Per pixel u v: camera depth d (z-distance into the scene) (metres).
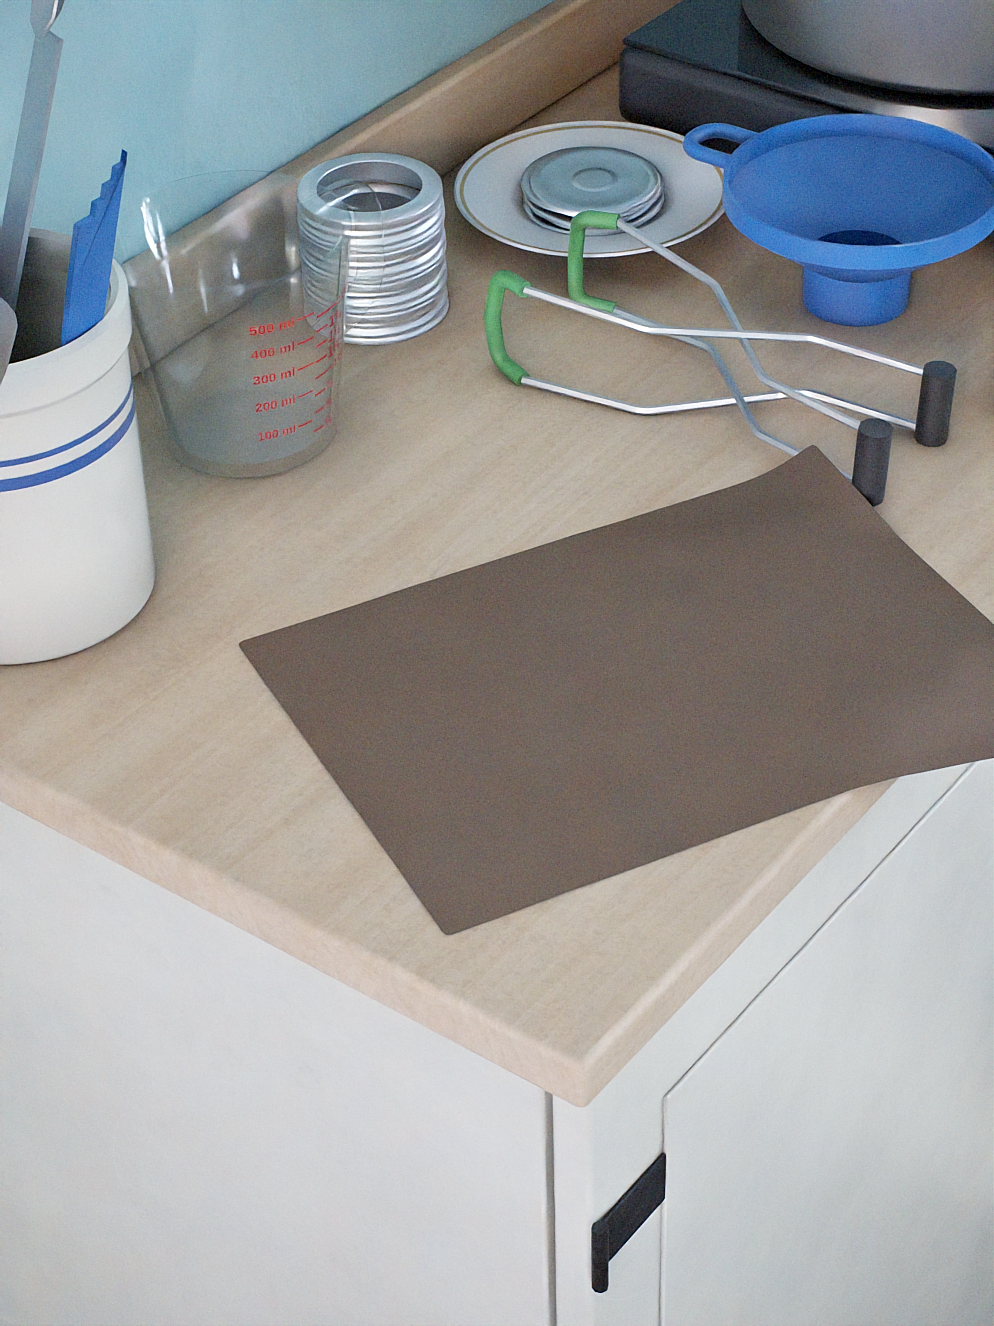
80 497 1.155
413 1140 1.126
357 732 1.153
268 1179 1.218
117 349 1.139
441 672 1.182
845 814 1.121
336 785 1.127
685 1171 1.137
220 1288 1.301
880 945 1.231
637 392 1.355
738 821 1.103
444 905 1.068
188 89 1.357
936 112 1.451
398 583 1.236
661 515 1.271
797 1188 1.258
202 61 1.358
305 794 1.123
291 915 1.069
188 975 1.168
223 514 1.282
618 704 1.161
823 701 1.160
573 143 1.525
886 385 1.354
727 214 1.373
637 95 1.540
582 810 1.109
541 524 1.269
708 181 1.485
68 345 1.113
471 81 1.521
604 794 1.116
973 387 1.351
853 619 1.204
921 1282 1.476
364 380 1.370
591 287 1.436
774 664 1.181
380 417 1.343
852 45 1.464
